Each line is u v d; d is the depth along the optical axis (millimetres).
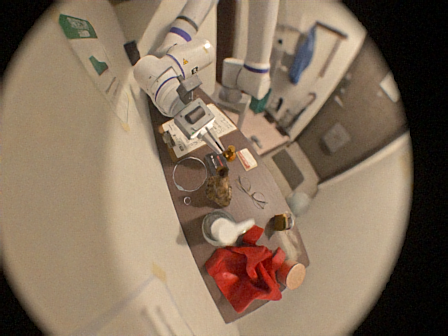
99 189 73
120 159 126
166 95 221
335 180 797
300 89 876
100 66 93
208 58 231
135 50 300
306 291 203
